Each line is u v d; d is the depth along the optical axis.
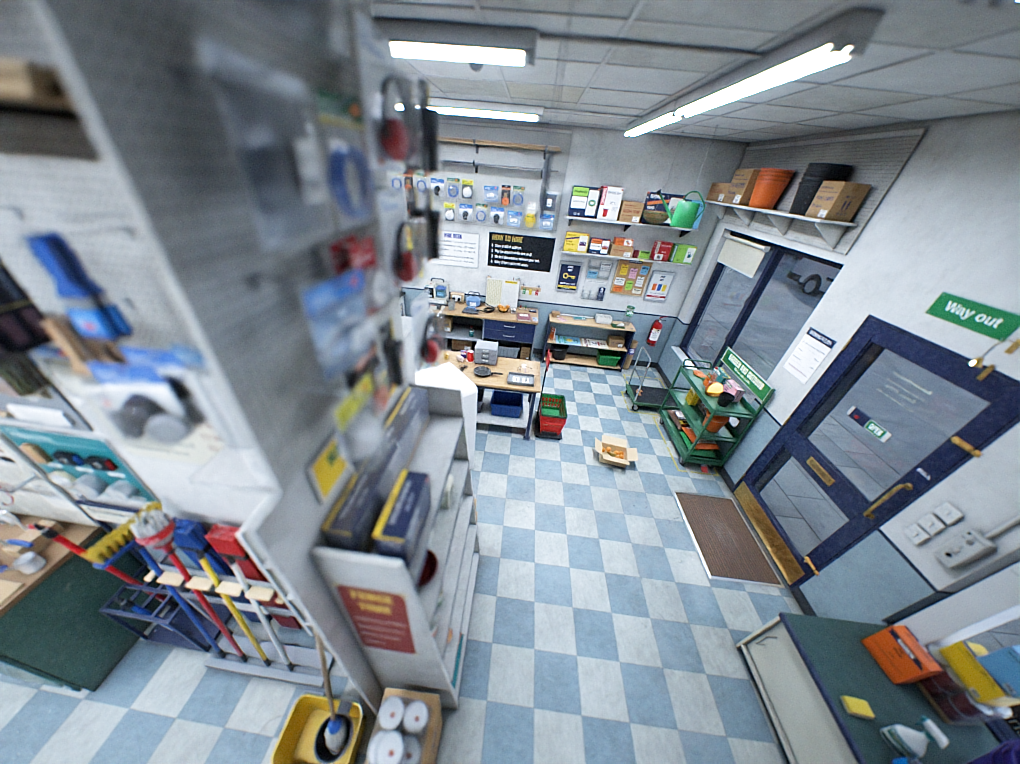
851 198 2.363
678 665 2.175
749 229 3.671
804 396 2.736
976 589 1.569
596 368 5.500
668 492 3.407
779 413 2.972
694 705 2.008
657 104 2.432
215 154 0.516
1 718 1.714
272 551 0.770
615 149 3.998
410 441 1.437
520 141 4.037
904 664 1.653
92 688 1.827
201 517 1.619
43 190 0.743
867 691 1.657
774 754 1.847
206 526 1.669
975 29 0.993
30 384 0.919
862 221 2.393
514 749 1.798
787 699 1.876
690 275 4.750
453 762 1.740
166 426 0.781
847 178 2.546
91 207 0.755
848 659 1.772
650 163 4.041
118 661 1.952
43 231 0.802
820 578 2.409
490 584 2.520
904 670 1.650
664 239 4.515
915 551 1.875
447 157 4.213
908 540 1.914
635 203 4.084
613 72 1.821
